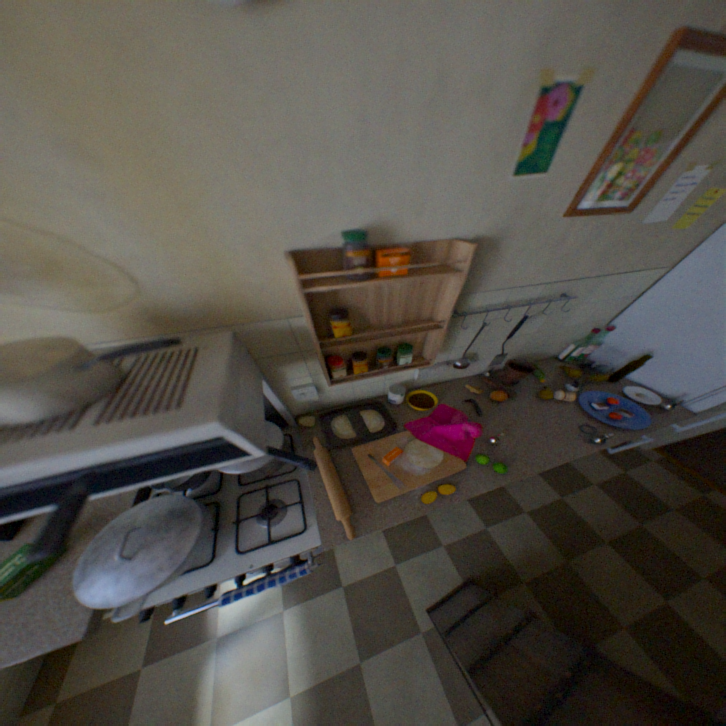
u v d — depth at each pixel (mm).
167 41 261
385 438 902
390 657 993
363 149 383
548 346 1216
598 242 714
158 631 1057
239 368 522
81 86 268
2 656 501
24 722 879
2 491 371
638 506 1447
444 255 582
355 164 396
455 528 1363
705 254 858
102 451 319
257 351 663
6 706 871
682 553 1262
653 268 919
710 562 1231
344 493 733
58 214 343
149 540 563
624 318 1131
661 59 396
